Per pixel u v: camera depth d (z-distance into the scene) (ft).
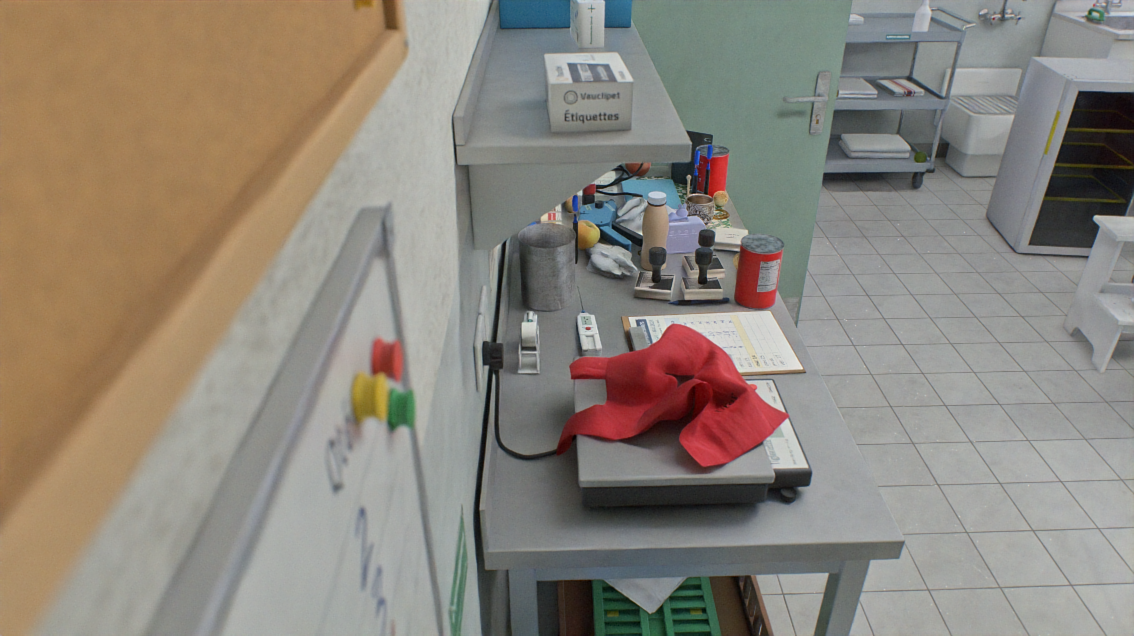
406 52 1.687
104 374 0.568
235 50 0.849
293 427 0.958
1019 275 11.981
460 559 2.952
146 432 0.590
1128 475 8.178
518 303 5.463
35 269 0.514
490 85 3.729
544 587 6.023
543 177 3.475
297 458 1.008
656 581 5.400
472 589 3.383
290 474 0.981
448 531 2.676
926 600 6.842
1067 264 12.290
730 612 5.324
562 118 3.094
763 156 8.509
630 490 3.672
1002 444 8.615
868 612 6.740
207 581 0.751
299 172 0.960
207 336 0.697
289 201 0.922
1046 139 11.755
